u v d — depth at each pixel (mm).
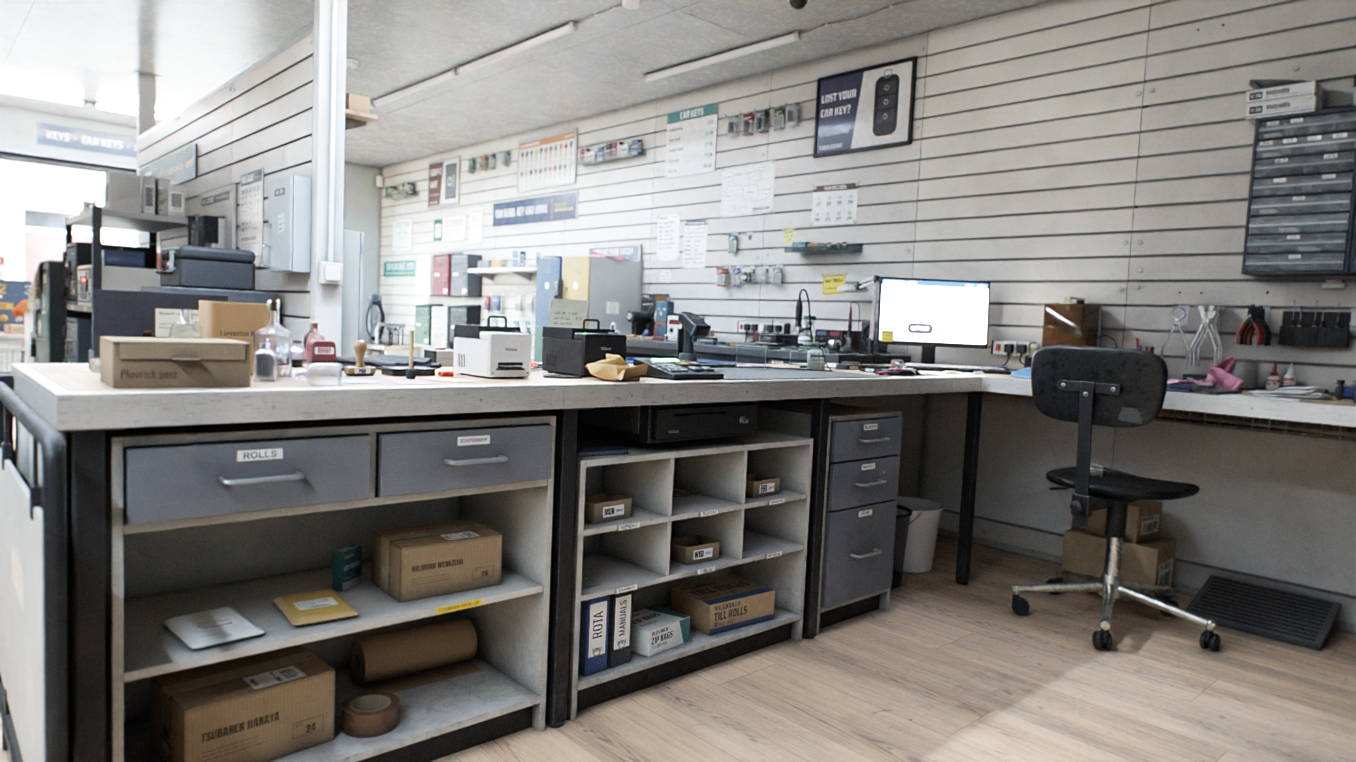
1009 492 3846
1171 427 3351
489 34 4446
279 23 4423
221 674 1667
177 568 1807
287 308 3458
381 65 5100
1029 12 3746
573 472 1970
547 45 4583
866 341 4247
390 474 1660
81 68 5473
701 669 2377
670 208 5505
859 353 4028
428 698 1935
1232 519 3202
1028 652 2619
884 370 3012
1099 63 3532
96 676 1361
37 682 1224
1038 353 2829
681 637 2331
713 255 5221
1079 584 2926
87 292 4172
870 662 2483
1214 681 2458
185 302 1837
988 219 3901
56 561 1086
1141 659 2604
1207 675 2501
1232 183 3186
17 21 4585
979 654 2584
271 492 1512
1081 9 3582
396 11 4167
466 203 7478
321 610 1683
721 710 2130
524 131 6744
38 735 1224
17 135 6760
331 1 3171
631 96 5546
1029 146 3765
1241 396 2632
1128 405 2609
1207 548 3265
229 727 1577
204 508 1441
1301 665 2614
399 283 8503
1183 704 2291
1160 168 3367
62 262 4845
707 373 2285
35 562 1220
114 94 6134
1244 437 3170
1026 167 3766
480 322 7326
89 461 1330
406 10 4147
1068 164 3641
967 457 3271
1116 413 2635
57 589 1090
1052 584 2950
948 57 4037
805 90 4674
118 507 1370
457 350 2060
